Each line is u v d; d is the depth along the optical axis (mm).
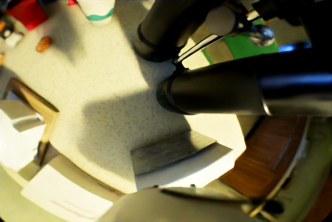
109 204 151
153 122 233
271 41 75
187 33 124
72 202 123
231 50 435
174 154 173
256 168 891
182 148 186
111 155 209
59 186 117
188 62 249
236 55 433
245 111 82
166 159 163
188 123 260
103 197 151
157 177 132
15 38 78
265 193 549
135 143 224
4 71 93
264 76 53
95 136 197
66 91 171
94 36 175
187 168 139
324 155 460
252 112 77
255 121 1577
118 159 214
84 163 189
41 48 125
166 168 150
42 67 144
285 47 2629
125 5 182
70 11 137
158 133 239
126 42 200
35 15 77
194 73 127
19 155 76
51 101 161
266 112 64
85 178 169
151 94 227
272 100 53
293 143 780
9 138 65
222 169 145
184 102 148
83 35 166
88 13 119
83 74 180
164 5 79
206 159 148
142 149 216
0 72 86
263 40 83
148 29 128
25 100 123
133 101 217
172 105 178
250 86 64
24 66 122
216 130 293
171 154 175
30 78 135
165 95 179
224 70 85
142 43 160
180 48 174
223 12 51
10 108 79
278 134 1058
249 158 1076
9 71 102
